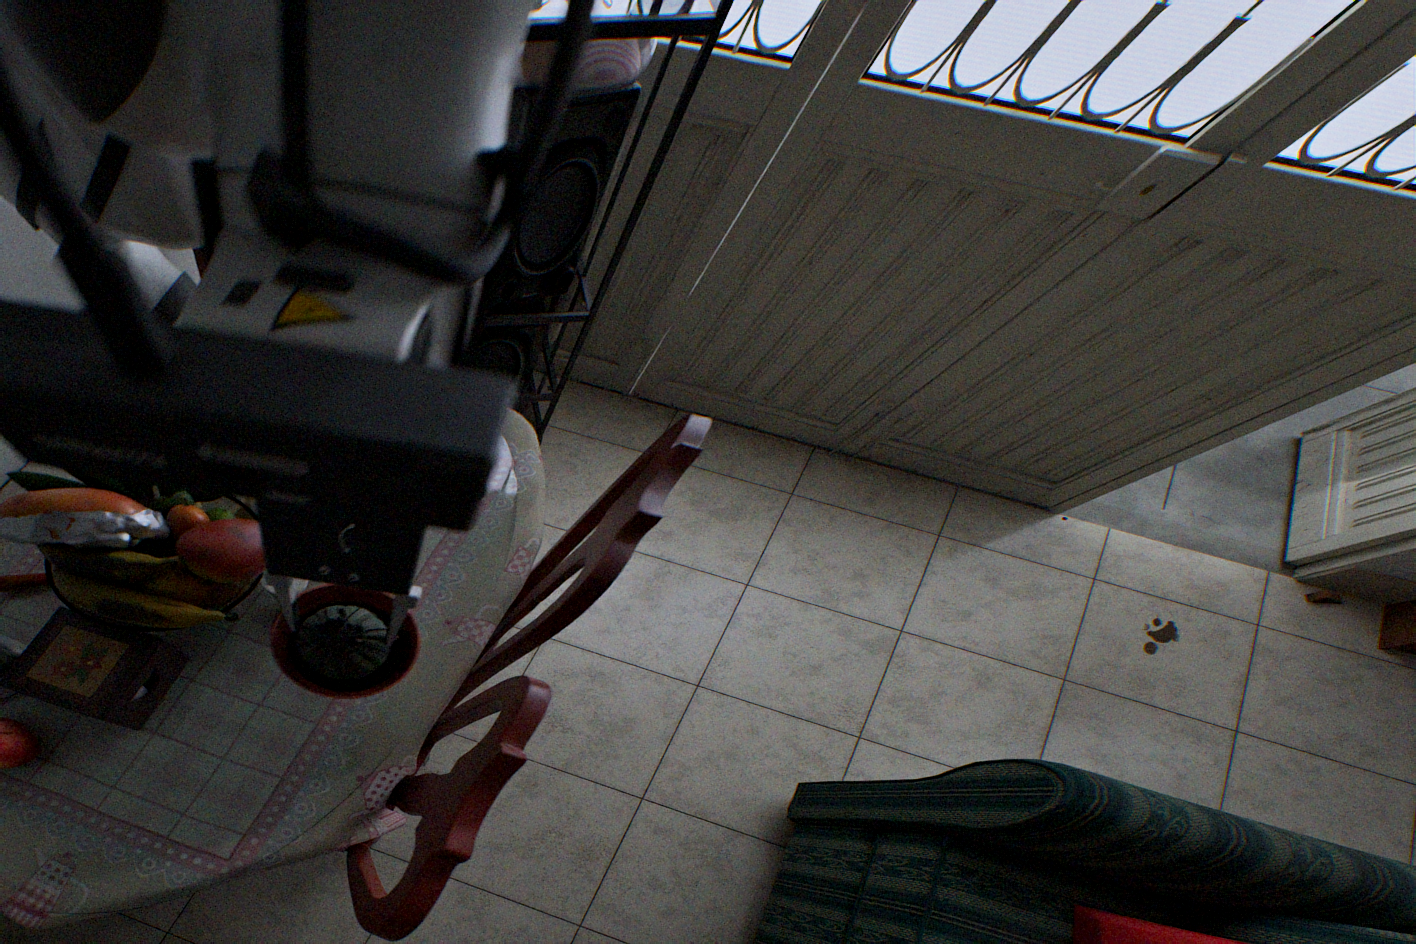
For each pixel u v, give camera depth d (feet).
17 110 0.178
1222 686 4.640
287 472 0.323
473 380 0.294
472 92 0.331
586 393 5.528
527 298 3.838
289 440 0.293
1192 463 5.260
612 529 1.494
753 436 5.373
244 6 0.300
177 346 0.292
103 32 0.350
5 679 1.753
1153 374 3.867
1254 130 2.751
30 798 1.957
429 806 1.489
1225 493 5.166
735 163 3.554
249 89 0.327
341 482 0.325
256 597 2.173
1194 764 4.458
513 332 4.108
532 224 3.346
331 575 0.812
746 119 3.335
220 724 2.029
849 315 4.176
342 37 0.297
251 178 0.342
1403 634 4.642
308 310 0.360
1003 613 4.836
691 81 2.596
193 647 2.115
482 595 2.156
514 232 0.396
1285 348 3.519
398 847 4.308
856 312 4.138
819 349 4.487
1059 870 2.921
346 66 0.307
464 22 0.301
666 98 3.368
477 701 1.812
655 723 4.575
